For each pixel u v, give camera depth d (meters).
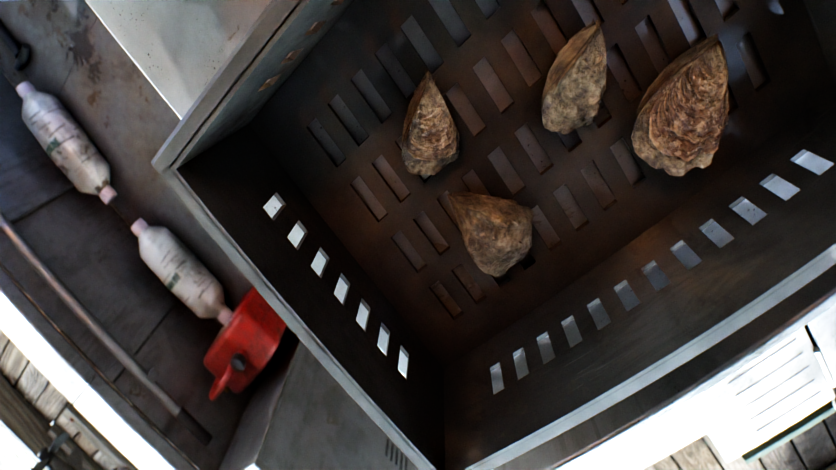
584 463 1.412
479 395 0.272
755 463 1.332
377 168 0.276
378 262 0.293
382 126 0.262
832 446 1.271
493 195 0.266
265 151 0.274
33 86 1.255
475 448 0.246
